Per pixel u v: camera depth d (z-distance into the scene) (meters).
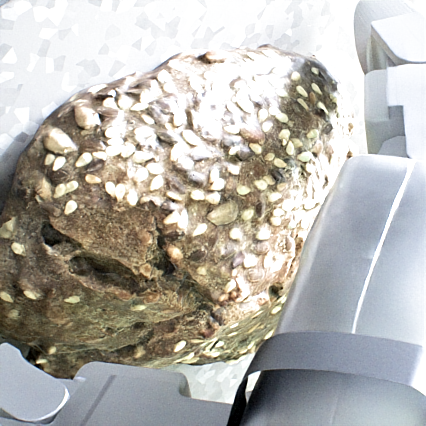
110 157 0.234
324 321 0.167
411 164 0.191
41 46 0.235
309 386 0.161
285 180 0.259
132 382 0.194
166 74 0.249
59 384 0.196
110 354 0.270
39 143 0.235
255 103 0.255
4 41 0.228
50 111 0.246
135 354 0.266
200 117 0.245
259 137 0.252
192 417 0.185
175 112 0.243
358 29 0.265
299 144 0.261
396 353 0.154
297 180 0.263
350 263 0.173
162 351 0.265
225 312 0.266
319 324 0.167
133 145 0.236
